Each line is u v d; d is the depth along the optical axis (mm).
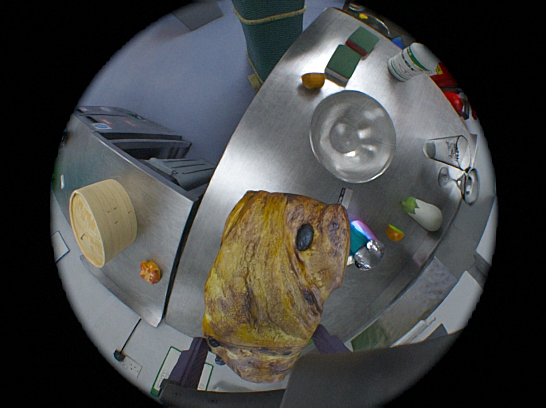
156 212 462
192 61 1029
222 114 1187
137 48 887
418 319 202
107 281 577
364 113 340
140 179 432
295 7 334
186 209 453
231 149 411
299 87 356
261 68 770
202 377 511
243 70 1067
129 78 1032
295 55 326
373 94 343
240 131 397
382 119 315
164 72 1050
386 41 270
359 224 419
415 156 382
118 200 403
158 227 477
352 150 395
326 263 119
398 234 399
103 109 746
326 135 385
